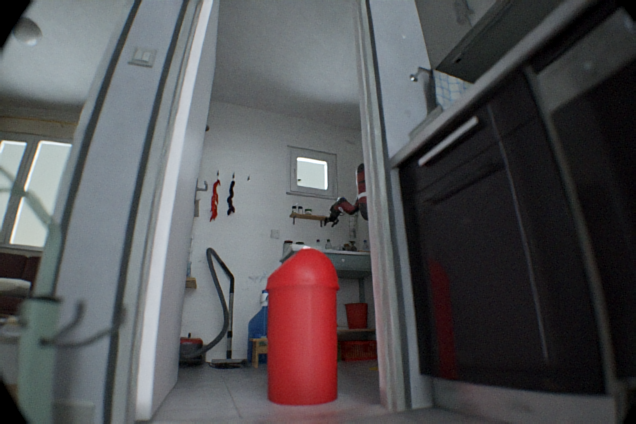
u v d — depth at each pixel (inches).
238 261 113.35
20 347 18.15
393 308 41.53
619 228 20.34
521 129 29.29
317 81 123.10
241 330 106.02
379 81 55.82
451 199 37.85
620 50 20.23
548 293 25.17
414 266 43.33
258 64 113.90
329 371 44.69
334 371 45.78
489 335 30.40
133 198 35.17
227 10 92.21
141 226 33.83
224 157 124.75
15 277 101.24
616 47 20.53
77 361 27.43
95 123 37.45
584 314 22.04
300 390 42.13
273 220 123.32
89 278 30.26
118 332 32.69
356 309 108.38
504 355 28.39
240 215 119.26
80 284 29.76
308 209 126.36
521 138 29.24
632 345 18.22
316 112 141.08
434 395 39.14
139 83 39.16
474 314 32.60
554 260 25.03
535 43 26.59
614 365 19.15
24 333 18.36
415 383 39.09
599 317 21.52
